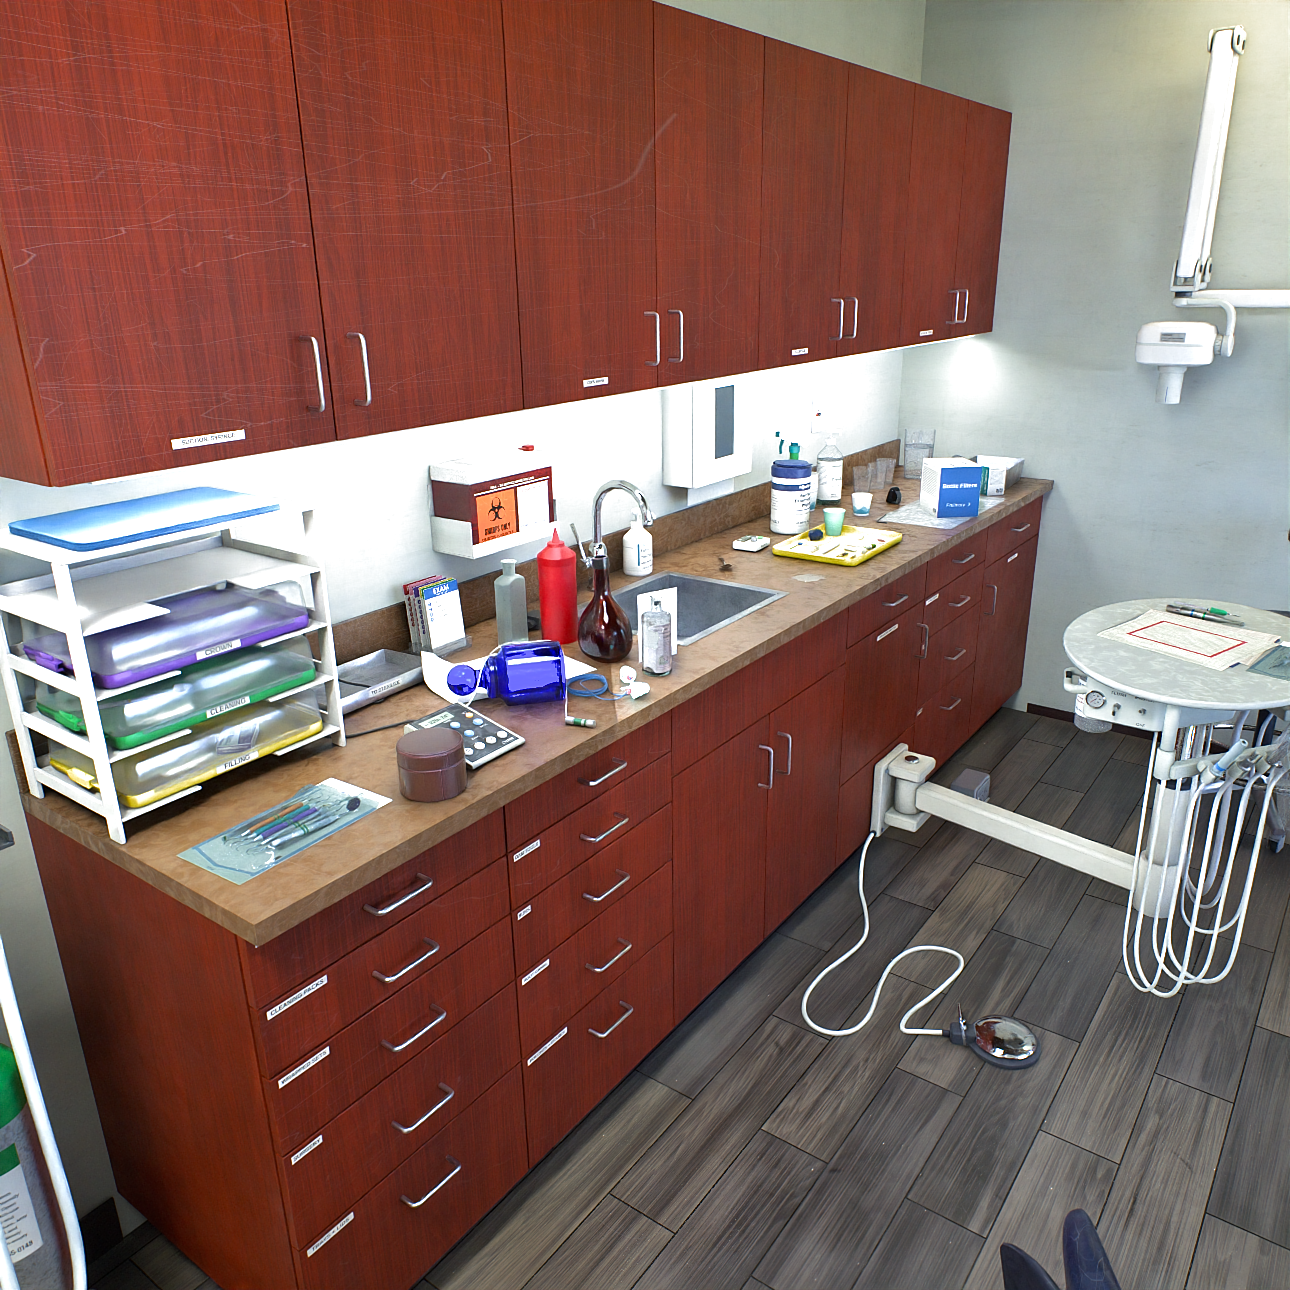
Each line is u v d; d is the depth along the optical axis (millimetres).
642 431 2697
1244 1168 1996
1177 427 3444
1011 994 2480
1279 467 3305
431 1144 1653
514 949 1734
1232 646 2255
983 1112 2137
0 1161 1289
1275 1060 2263
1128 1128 2092
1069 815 3275
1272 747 2144
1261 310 3216
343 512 1983
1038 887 2901
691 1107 2162
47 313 1193
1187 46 3137
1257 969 2553
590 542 2585
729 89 2168
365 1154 1535
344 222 1485
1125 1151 2041
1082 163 3389
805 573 2648
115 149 1219
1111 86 3281
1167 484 3510
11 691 1512
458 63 1594
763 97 2276
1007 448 3789
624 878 1909
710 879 2247
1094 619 2460
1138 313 3417
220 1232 1617
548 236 1821
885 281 2933
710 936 2298
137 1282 1806
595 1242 1866
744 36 2175
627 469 2676
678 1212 1923
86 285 1221
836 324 2745
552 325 1872
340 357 1523
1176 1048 2302
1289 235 3121
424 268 1616
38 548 1370
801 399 3350
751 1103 2170
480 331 1734
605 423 2569
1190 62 3144
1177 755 2362
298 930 1352
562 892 1813
